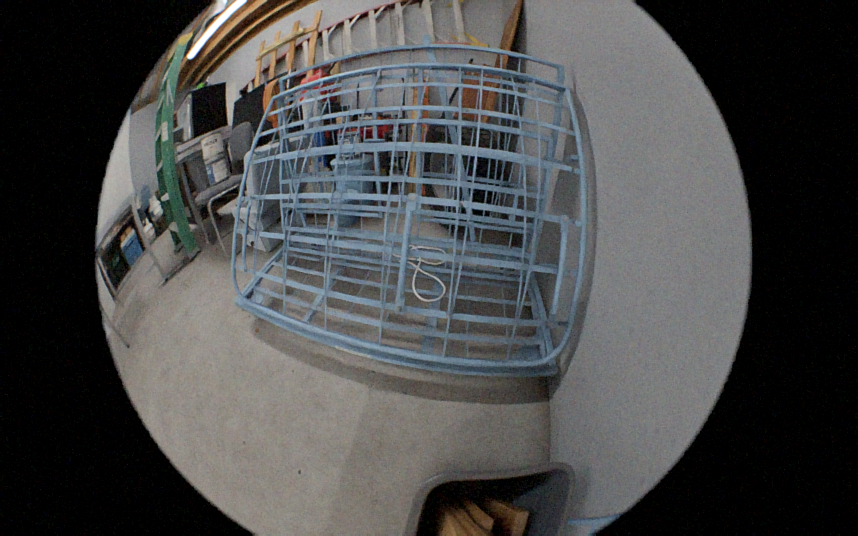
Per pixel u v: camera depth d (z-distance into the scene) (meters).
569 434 0.293
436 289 0.716
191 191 0.943
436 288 0.720
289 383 0.494
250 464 0.201
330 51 1.464
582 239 0.418
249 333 0.609
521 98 1.028
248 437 0.284
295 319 0.532
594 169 0.418
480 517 0.101
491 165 0.845
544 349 0.497
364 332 0.693
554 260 0.671
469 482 0.288
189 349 0.431
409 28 1.270
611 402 0.219
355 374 0.562
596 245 0.422
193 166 0.788
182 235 0.802
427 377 0.570
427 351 0.529
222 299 0.715
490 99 1.138
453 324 0.733
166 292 0.618
